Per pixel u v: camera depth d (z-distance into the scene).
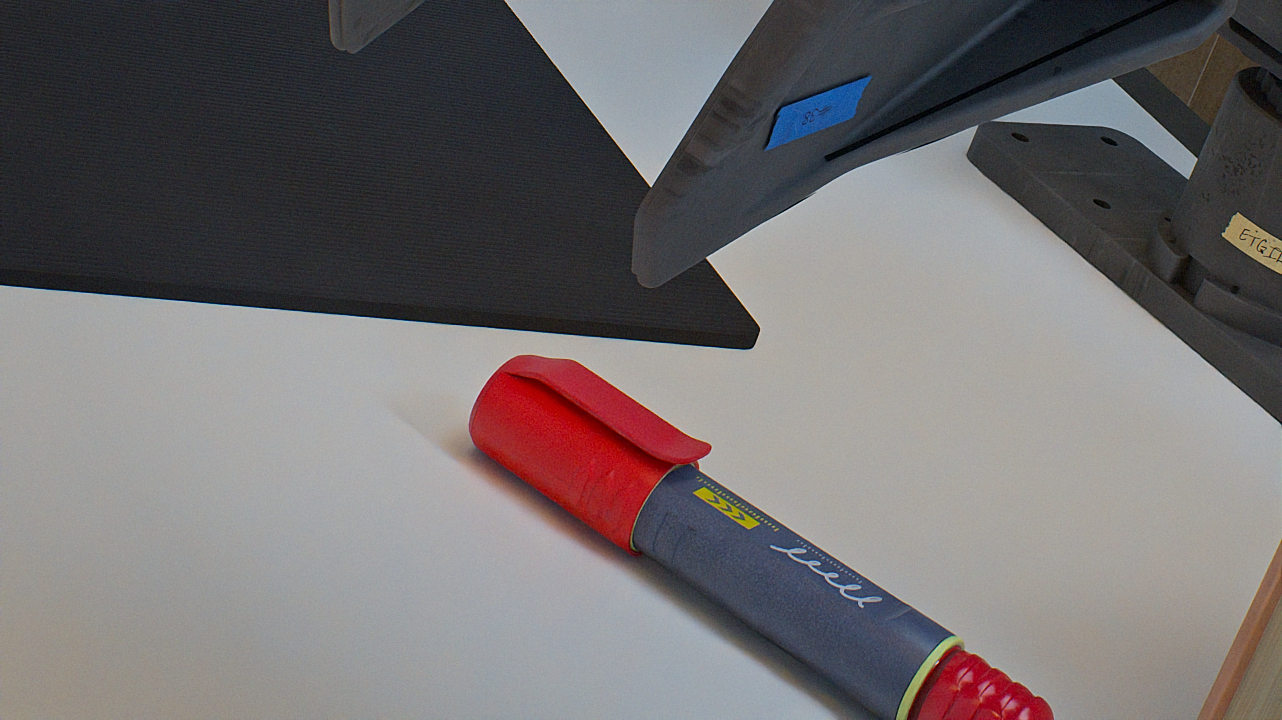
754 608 0.611
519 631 0.590
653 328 0.725
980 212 0.883
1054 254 0.875
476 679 0.569
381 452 0.632
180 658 0.541
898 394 0.751
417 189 0.746
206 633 0.551
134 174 0.697
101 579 0.554
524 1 0.902
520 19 0.888
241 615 0.560
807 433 0.713
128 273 0.653
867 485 0.700
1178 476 0.768
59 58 0.738
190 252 0.672
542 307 0.712
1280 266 0.841
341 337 0.671
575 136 0.812
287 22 0.811
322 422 0.635
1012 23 0.345
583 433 0.629
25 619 0.535
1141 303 0.863
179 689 0.533
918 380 0.763
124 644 0.539
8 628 0.530
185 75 0.756
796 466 0.696
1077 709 0.642
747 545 0.614
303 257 0.690
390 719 0.548
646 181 0.813
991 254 0.857
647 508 0.622
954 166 0.910
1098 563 0.708
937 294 0.817
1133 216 0.897
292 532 0.592
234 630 0.555
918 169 0.896
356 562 0.591
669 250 0.316
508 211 0.754
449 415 0.657
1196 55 1.866
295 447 0.622
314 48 0.801
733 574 0.612
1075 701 0.645
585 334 0.716
